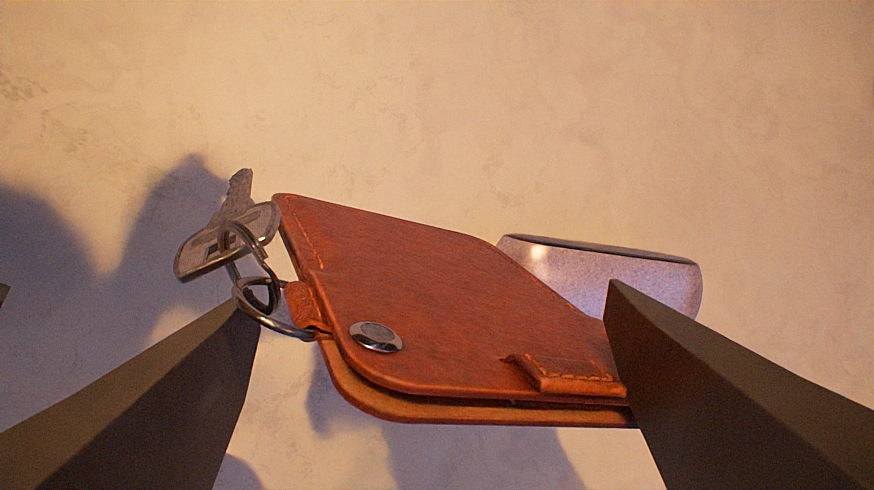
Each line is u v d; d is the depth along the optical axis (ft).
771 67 0.942
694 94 0.903
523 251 0.683
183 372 0.254
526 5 0.849
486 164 0.812
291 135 0.752
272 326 0.270
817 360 0.912
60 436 0.200
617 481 0.815
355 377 0.267
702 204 0.889
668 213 0.873
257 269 0.727
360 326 0.277
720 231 0.892
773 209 0.918
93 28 0.708
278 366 0.723
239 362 0.311
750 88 0.929
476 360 0.294
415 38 0.804
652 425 0.288
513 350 0.327
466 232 0.796
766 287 0.902
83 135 0.695
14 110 0.680
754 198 0.912
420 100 0.798
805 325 0.913
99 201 0.692
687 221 0.880
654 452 0.289
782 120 0.938
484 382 0.273
